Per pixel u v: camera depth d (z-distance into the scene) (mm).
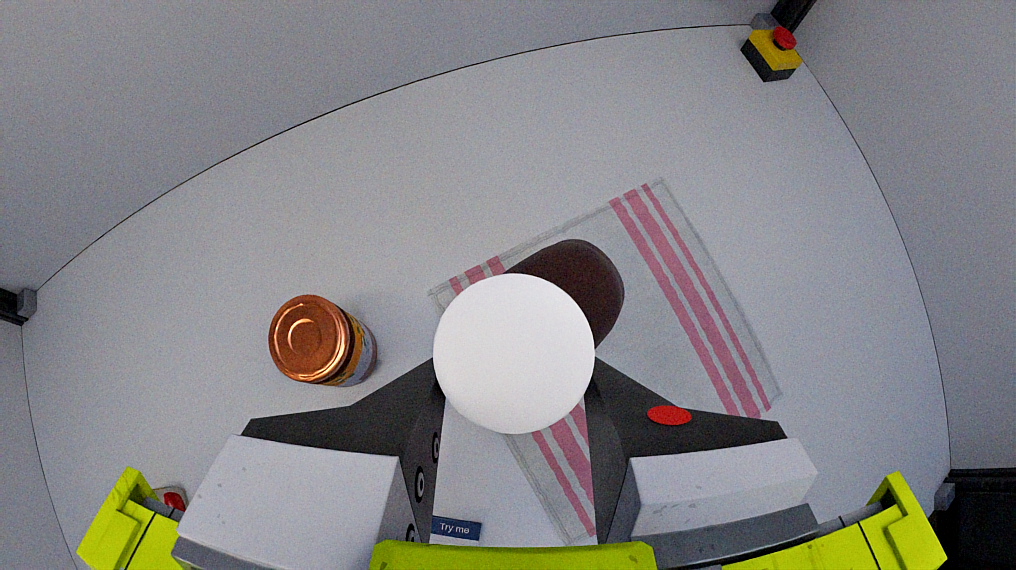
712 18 551
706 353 443
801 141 527
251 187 460
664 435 82
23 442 305
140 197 427
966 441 379
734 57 556
